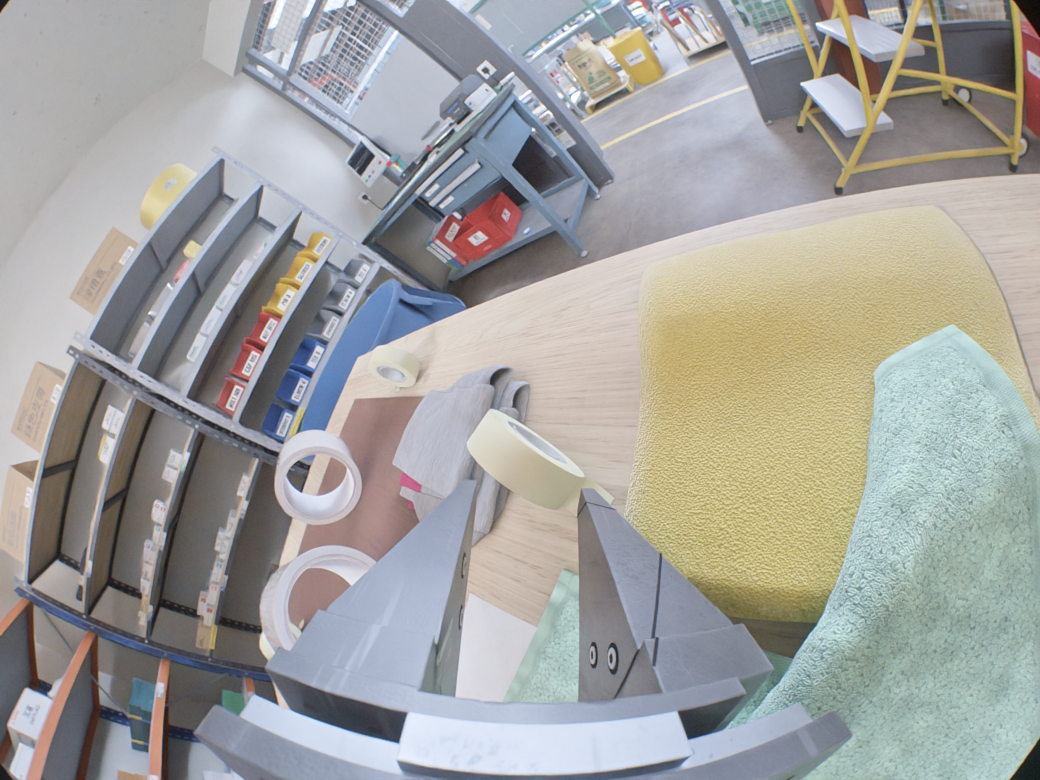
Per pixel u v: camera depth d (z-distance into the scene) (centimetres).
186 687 95.4
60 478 66.8
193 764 52.2
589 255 167.0
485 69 134.4
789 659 6.4
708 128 143.1
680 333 13.4
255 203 145.0
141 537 104.5
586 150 172.5
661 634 5.5
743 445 10.3
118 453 85.5
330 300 180.5
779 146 102.4
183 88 105.2
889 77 31.1
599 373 18.8
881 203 9.1
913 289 6.6
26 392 48.0
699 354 12.6
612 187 183.2
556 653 12.1
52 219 61.1
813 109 81.9
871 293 7.9
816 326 9.4
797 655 5.4
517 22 236.0
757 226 14.7
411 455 26.4
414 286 191.9
